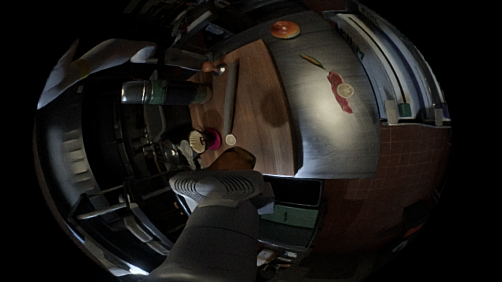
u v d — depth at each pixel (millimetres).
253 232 82
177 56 327
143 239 296
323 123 291
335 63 210
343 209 999
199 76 463
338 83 224
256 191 98
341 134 267
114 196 1484
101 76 1399
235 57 337
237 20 846
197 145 482
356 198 898
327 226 1140
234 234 69
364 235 712
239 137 420
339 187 1028
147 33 1831
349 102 225
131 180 568
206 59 425
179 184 101
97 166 1212
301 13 153
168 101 332
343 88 220
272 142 353
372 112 197
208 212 92
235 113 403
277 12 574
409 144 451
